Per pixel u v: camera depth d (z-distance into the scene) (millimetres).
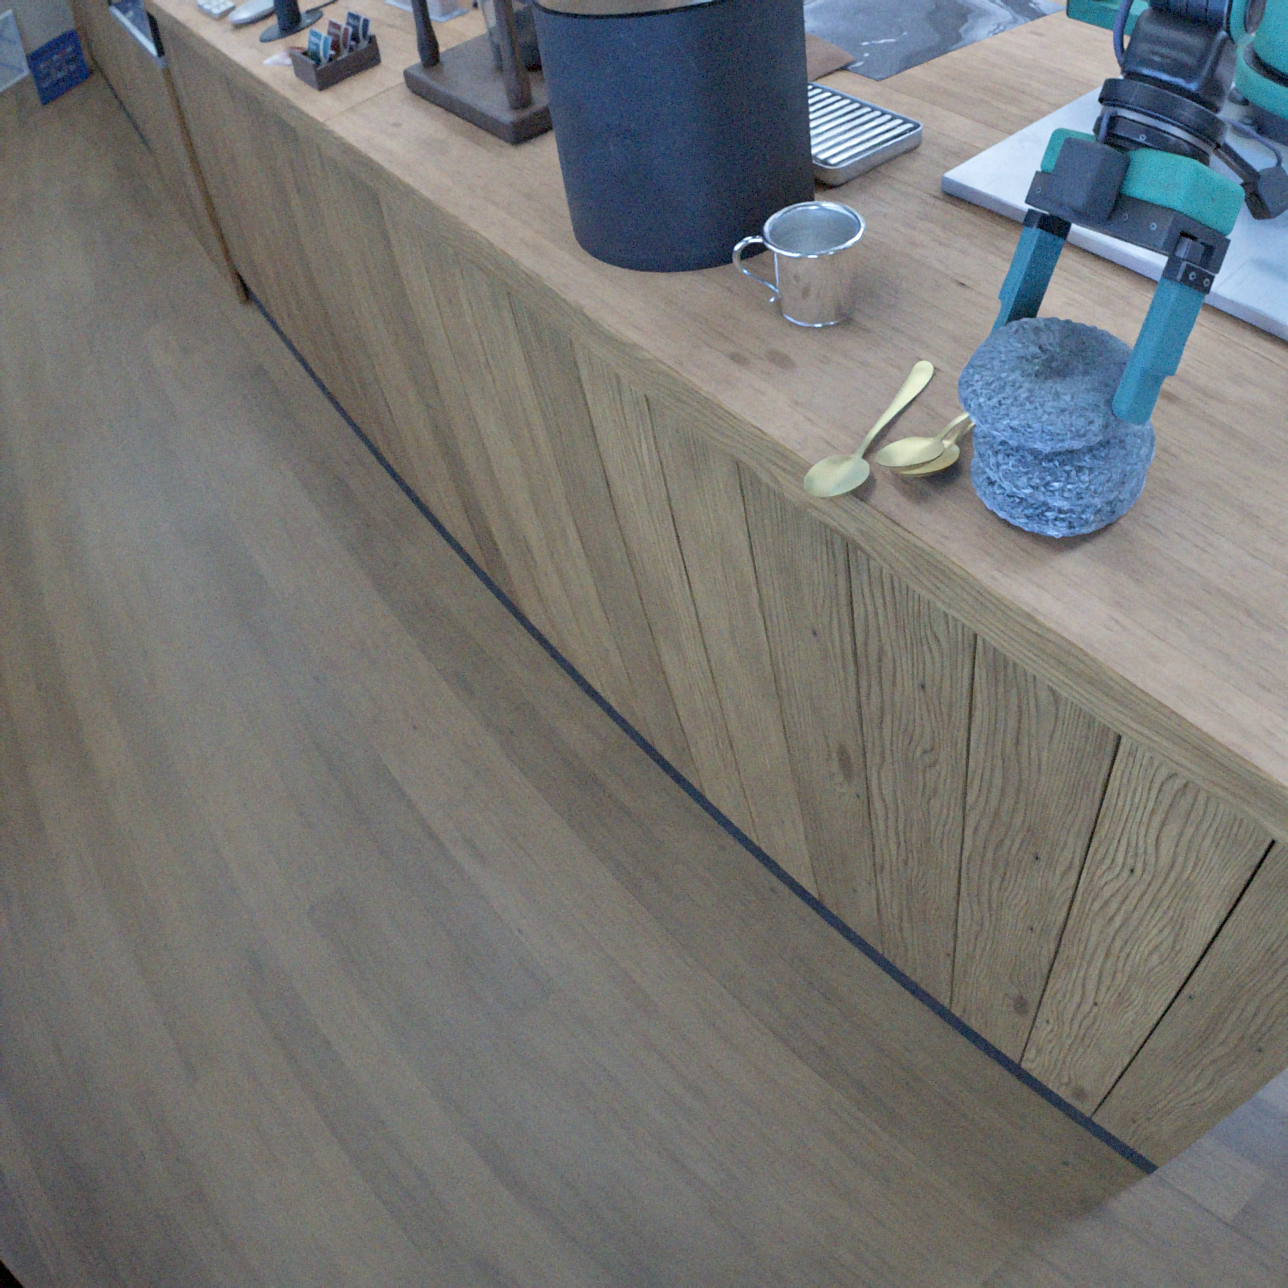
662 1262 1010
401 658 1635
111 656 1597
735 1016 1255
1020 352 565
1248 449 636
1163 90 507
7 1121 931
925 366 681
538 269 775
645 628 1117
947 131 918
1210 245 525
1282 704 510
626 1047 1215
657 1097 1169
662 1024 1241
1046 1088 1142
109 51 3096
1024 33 1090
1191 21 510
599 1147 1114
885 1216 1069
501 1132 1113
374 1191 1024
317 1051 1154
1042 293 611
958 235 796
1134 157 521
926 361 683
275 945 1258
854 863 1066
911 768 818
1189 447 637
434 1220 1010
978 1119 1161
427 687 1598
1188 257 503
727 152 710
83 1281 786
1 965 1123
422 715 1560
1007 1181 1102
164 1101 1045
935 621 663
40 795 1369
